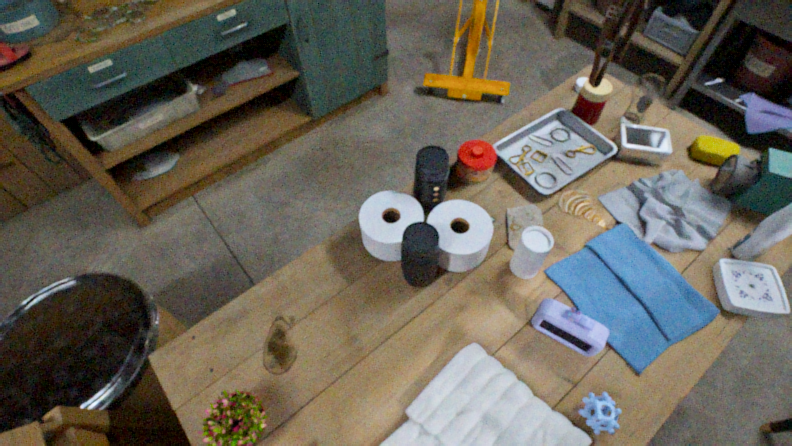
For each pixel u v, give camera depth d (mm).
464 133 2334
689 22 2296
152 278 1873
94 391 977
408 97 2512
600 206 1060
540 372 838
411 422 781
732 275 918
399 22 2956
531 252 858
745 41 2417
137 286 1123
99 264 1919
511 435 755
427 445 759
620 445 763
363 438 779
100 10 1514
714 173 1111
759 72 2101
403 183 2145
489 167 1058
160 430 1063
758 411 1519
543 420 763
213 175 2131
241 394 752
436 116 2415
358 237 1024
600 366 842
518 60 2687
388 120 2405
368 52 2199
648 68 2614
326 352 869
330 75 2135
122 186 2017
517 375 836
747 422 1500
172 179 2035
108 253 1950
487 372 809
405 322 901
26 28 1381
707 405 1534
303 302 932
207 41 1631
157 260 1924
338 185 2147
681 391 812
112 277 1149
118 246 1970
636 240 986
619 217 1037
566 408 800
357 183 2151
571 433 744
